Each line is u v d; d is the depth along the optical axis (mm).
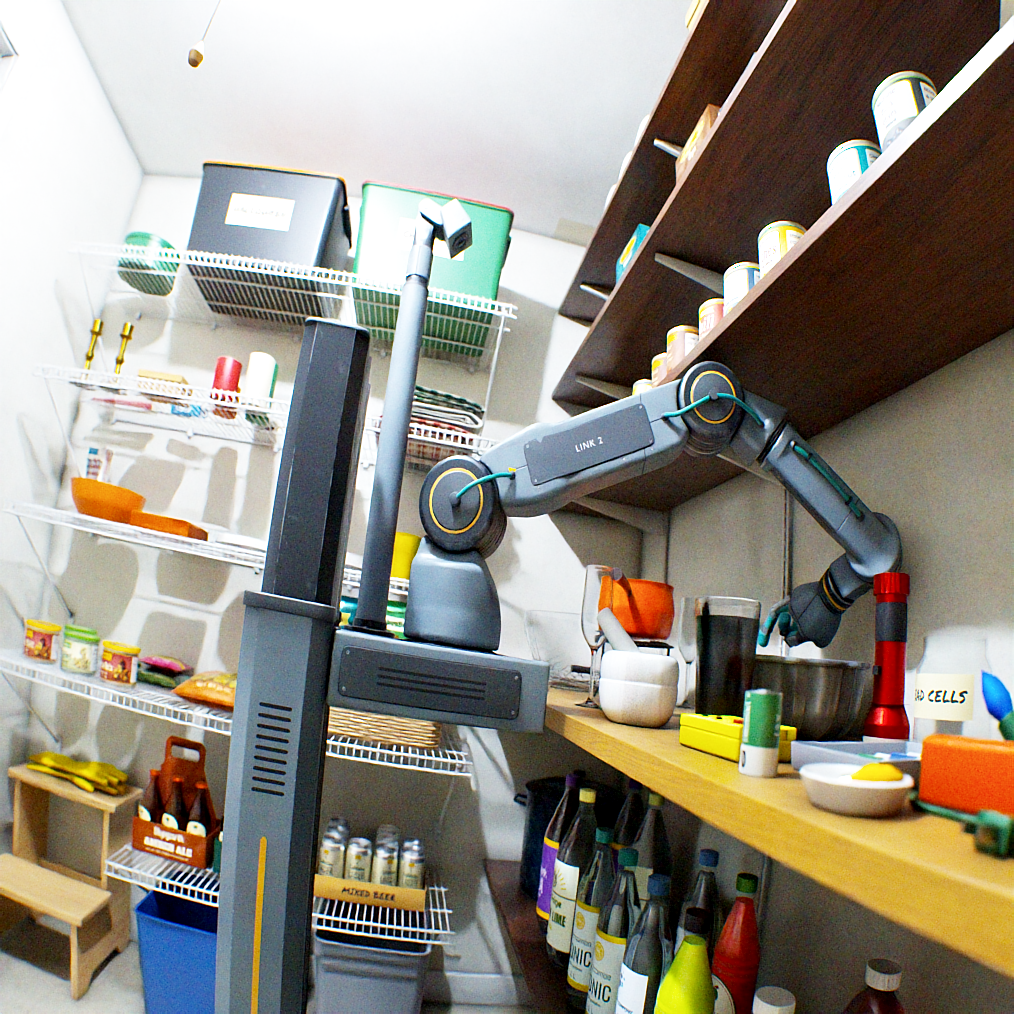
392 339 1760
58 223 1352
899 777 299
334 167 1758
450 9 1197
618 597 1171
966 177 399
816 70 652
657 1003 603
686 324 1346
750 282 802
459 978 1558
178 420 1688
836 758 409
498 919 1619
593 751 681
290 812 629
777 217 945
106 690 1181
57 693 1494
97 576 1573
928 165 406
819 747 477
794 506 1069
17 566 1384
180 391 1314
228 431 1710
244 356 1753
